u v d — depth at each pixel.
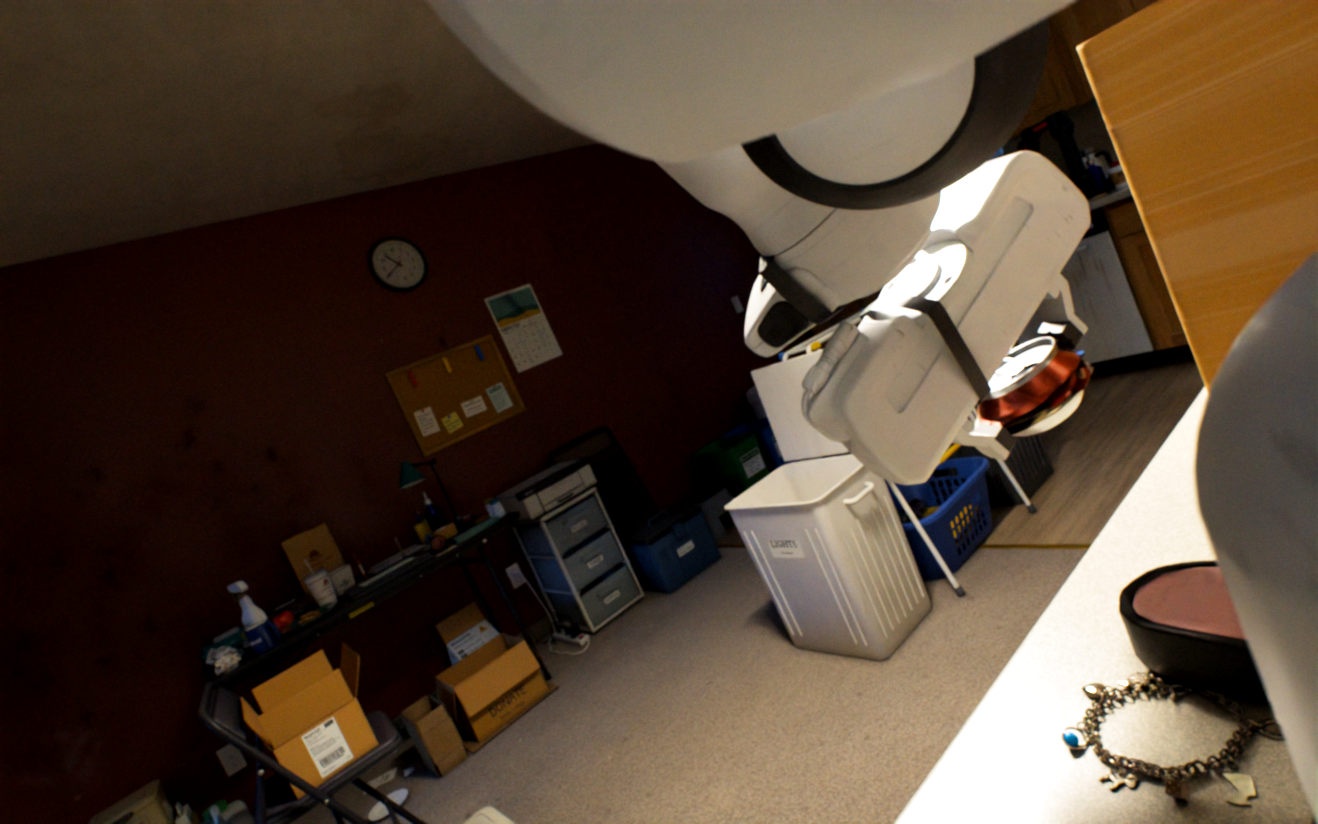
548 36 0.086
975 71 0.197
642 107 0.096
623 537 3.519
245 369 3.000
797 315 0.380
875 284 0.348
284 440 3.035
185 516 2.788
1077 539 2.250
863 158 0.219
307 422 3.099
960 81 0.199
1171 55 0.469
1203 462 0.093
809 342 2.482
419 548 3.008
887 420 0.372
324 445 3.121
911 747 1.678
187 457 2.827
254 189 2.890
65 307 2.695
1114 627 0.393
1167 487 0.514
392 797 2.555
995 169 0.378
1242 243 0.479
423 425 3.371
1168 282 0.523
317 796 1.753
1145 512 0.494
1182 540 0.444
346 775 1.840
